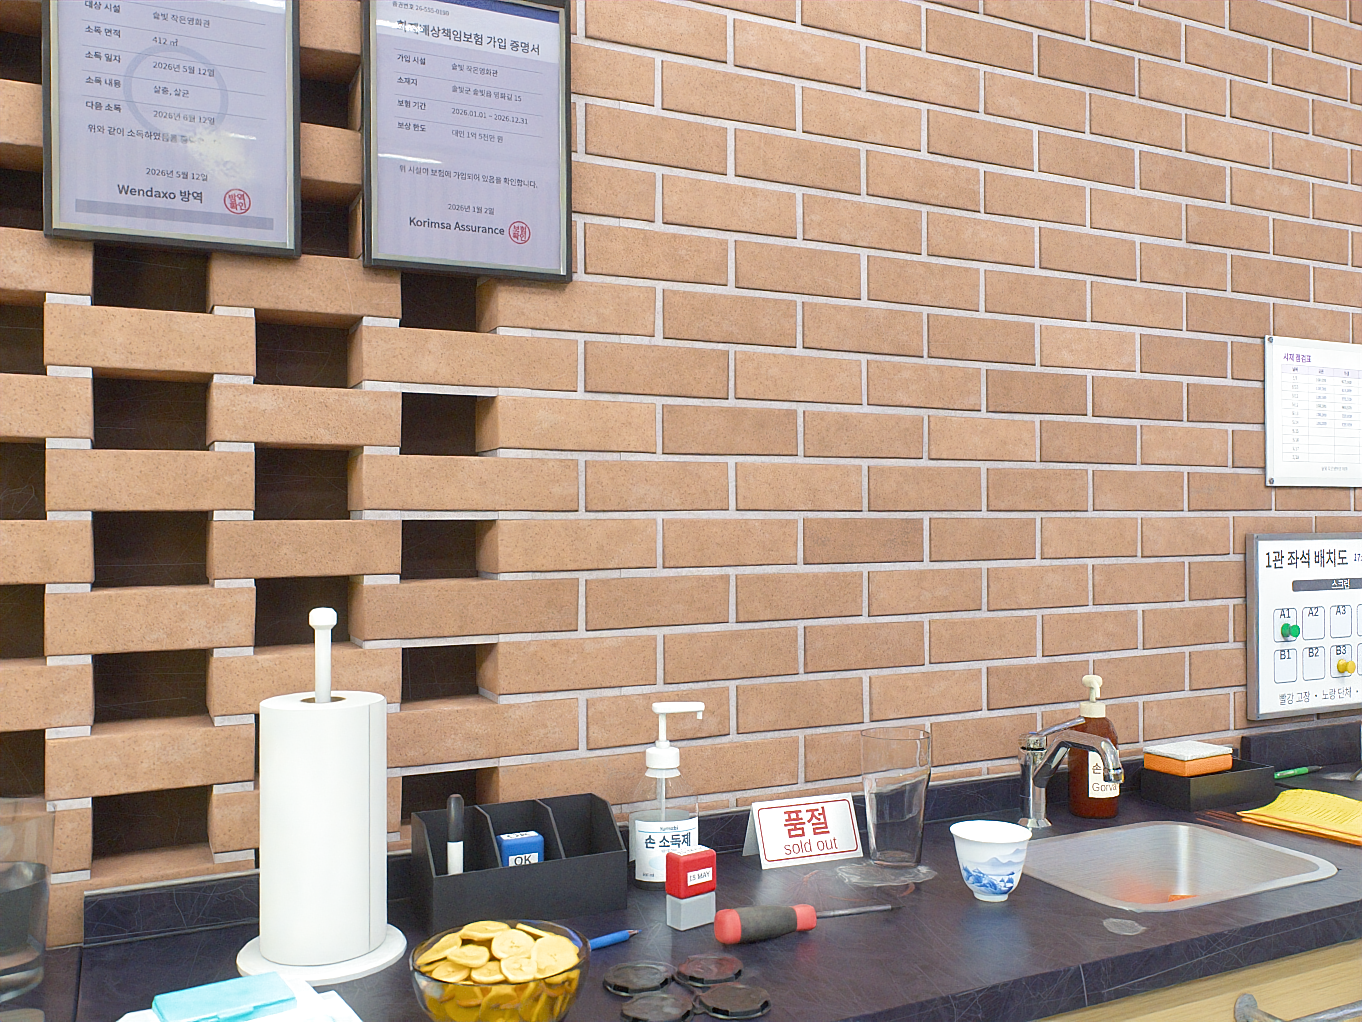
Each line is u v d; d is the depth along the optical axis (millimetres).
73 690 1091
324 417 1194
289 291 1180
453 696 1334
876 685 1494
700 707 1274
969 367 1569
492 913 1121
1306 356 1862
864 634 1487
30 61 1160
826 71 1469
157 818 1205
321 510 1280
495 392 1278
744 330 1414
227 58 1142
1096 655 1669
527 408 1290
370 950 1039
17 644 1150
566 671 1308
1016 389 1602
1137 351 1710
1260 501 1820
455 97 1243
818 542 1458
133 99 1103
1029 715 1609
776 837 1336
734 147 1414
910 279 1525
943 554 1545
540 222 1286
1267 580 1803
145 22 1109
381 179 1209
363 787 1034
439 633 1245
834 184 1473
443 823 1193
